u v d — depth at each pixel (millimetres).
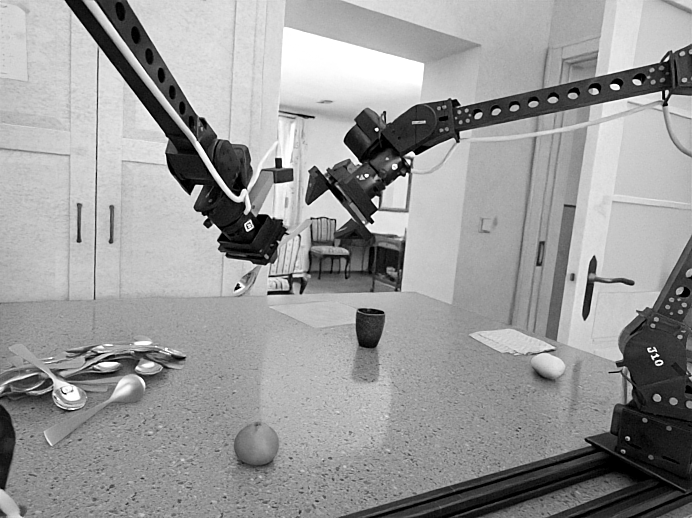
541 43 2445
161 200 1578
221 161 634
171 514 527
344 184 761
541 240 2503
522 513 580
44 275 1449
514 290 2627
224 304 1496
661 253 1580
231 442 686
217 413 771
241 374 941
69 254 1472
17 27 1328
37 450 628
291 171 804
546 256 2524
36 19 1347
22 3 1327
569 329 1399
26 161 1385
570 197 2739
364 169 787
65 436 661
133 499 547
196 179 680
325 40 3762
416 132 741
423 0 2067
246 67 1646
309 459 659
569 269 1402
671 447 632
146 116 1519
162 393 827
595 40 2224
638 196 1479
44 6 1351
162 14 1498
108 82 1453
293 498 572
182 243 1632
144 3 1469
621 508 557
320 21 2128
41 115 1386
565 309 1412
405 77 4668
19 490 546
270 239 747
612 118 693
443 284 2475
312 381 936
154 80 485
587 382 1061
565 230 2761
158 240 1593
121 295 1567
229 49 1614
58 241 1455
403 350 1180
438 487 619
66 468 594
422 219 2634
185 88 1562
